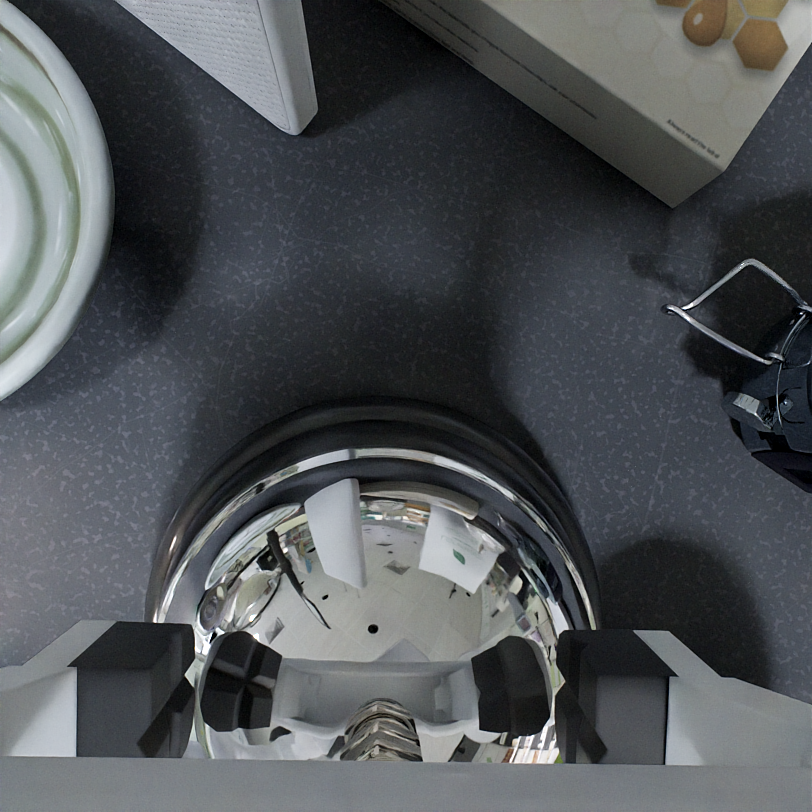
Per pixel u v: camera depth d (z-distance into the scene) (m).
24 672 0.071
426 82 0.155
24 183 0.141
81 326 0.150
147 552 0.149
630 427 0.155
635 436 0.155
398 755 0.075
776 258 0.158
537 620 0.095
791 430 0.132
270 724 0.086
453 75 0.156
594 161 0.157
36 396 0.149
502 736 0.088
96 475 0.149
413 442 0.126
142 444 0.150
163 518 0.150
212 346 0.151
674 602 0.155
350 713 0.085
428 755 0.085
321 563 0.093
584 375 0.155
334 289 0.153
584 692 0.079
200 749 0.091
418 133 0.155
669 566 0.155
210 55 0.140
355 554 0.093
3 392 0.127
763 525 0.156
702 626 0.155
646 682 0.075
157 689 0.076
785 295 0.158
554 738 0.093
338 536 0.095
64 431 0.149
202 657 0.093
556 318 0.155
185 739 0.088
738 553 0.156
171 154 0.152
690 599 0.155
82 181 0.132
